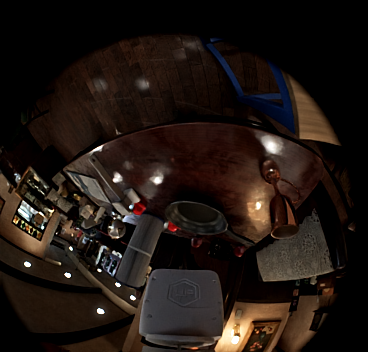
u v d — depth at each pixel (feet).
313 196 0.398
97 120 2.106
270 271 0.997
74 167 1.141
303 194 0.410
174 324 0.244
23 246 3.424
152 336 0.202
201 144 0.539
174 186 0.962
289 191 0.481
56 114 1.436
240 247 1.538
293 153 0.283
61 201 3.196
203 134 0.479
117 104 1.658
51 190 2.633
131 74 0.900
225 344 2.070
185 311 0.288
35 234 4.983
